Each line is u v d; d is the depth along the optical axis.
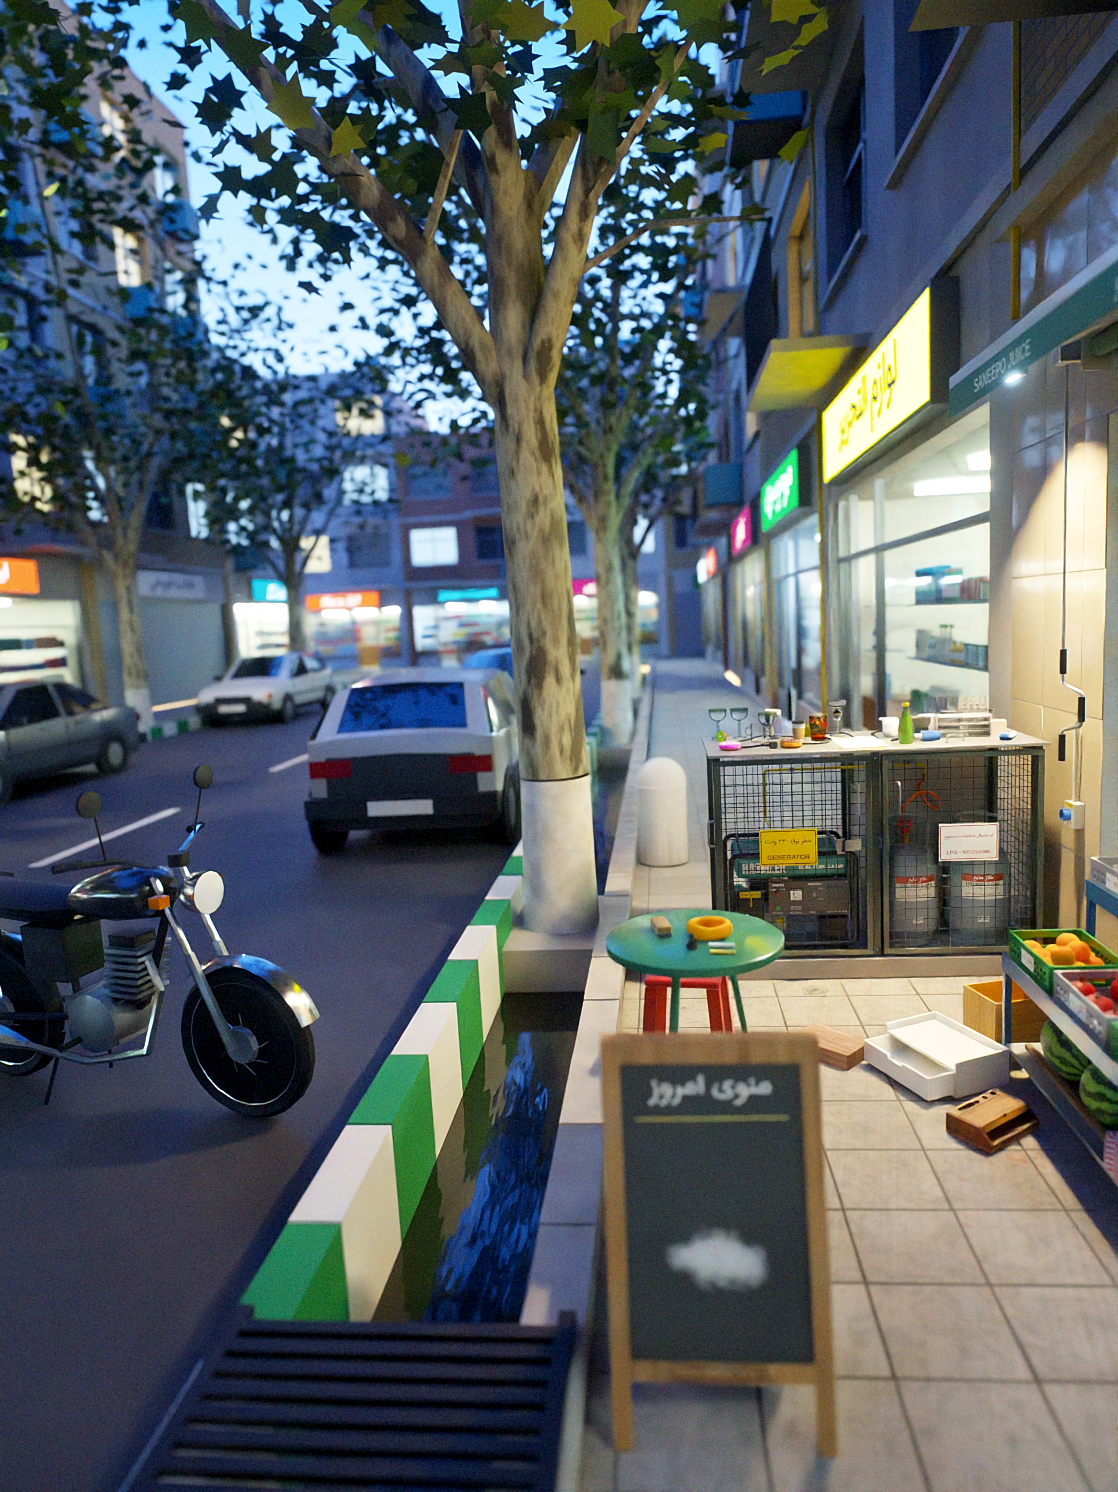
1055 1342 2.192
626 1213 2.001
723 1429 2.007
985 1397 2.051
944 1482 1.856
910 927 4.470
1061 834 4.250
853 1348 2.209
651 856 6.537
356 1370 2.028
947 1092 3.287
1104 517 3.717
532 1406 1.921
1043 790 4.203
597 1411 2.070
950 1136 3.061
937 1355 2.173
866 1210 2.714
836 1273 2.460
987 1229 2.599
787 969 4.418
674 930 3.020
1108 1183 2.772
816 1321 1.942
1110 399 3.627
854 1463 1.910
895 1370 2.139
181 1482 1.777
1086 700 3.944
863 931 4.678
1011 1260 2.473
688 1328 1.971
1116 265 2.301
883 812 4.280
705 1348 1.965
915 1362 2.157
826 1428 1.925
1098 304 2.403
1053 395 4.140
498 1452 1.807
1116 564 3.727
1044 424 4.249
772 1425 2.011
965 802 4.863
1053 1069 3.224
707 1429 2.010
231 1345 2.118
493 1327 2.132
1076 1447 1.916
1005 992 3.409
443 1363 2.061
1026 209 4.139
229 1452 1.861
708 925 2.999
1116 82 3.283
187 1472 1.805
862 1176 2.874
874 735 4.620
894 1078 3.422
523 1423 1.870
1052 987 3.035
